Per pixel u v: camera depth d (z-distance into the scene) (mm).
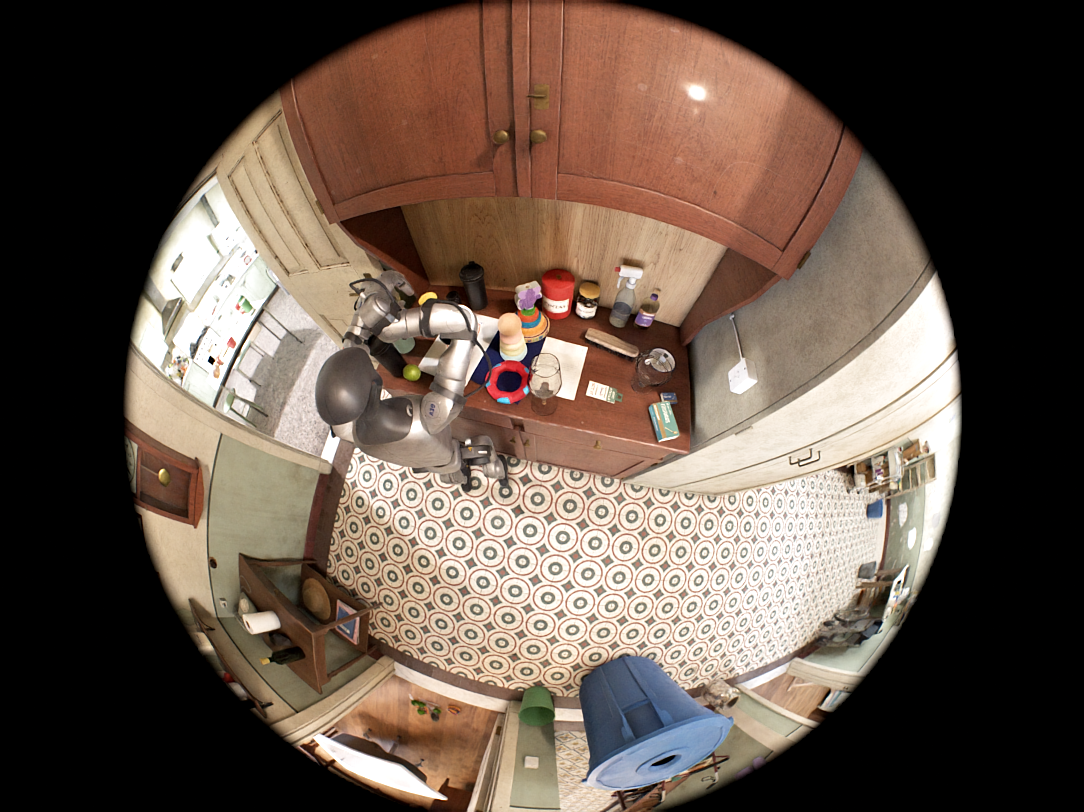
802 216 189
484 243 766
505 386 809
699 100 108
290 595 913
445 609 1223
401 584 1264
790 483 1488
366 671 746
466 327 471
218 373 980
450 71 110
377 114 161
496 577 1324
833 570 1069
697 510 1462
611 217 589
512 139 251
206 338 1246
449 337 463
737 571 1270
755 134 112
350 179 295
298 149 148
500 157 286
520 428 957
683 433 758
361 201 356
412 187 341
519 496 1513
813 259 253
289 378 1832
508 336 730
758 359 485
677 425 768
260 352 2005
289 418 1669
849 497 1348
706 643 1067
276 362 1921
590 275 818
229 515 569
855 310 171
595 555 1379
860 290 147
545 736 610
